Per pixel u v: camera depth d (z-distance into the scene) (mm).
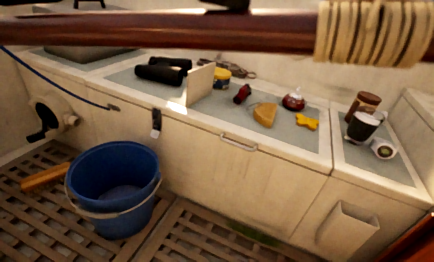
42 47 893
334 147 635
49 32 235
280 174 628
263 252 739
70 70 760
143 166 746
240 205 760
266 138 613
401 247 477
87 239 665
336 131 715
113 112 763
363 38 136
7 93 842
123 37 205
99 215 532
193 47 190
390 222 572
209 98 754
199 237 758
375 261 530
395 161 625
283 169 616
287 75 960
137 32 196
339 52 146
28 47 855
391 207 550
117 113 758
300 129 684
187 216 787
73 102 821
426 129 629
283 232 749
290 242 761
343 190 577
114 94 712
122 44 215
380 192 540
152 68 762
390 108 875
